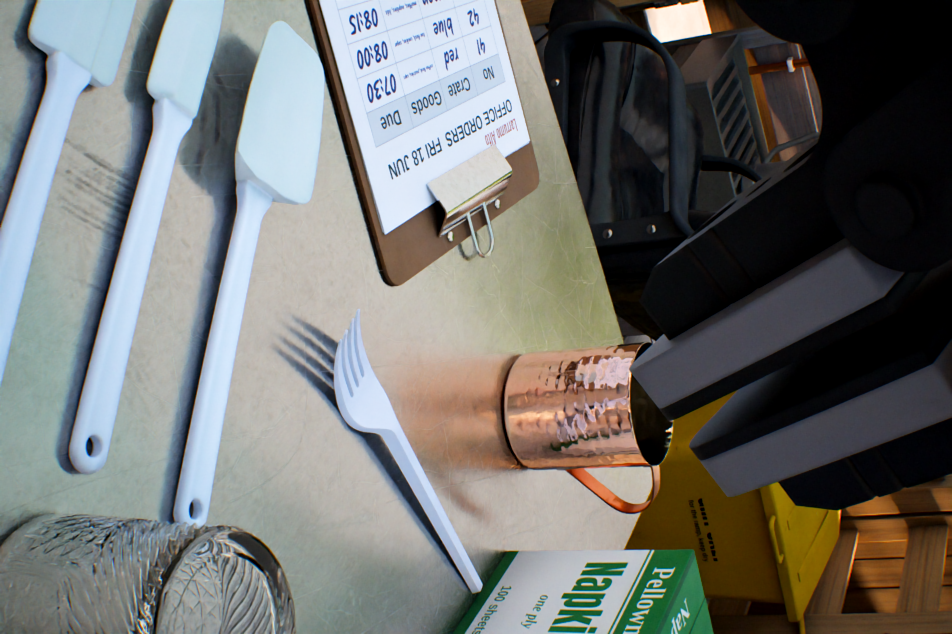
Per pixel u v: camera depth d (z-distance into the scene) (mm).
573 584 714
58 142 453
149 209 497
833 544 3104
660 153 2150
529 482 811
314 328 611
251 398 561
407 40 711
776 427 108
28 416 439
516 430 778
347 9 656
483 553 745
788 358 102
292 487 582
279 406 580
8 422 429
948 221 81
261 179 554
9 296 426
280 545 569
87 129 479
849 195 86
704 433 122
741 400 123
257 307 572
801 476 116
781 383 116
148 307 505
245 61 578
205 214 543
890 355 96
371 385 644
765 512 2768
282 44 581
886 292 91
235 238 549
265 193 567
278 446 576
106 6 479
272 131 571
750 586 2934
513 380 785
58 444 451
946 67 74
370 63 672
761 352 104
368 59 671
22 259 433
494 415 775
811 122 2822
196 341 530
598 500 912
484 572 744
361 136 658
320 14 634
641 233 1742
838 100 88
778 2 79
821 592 3222
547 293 863
